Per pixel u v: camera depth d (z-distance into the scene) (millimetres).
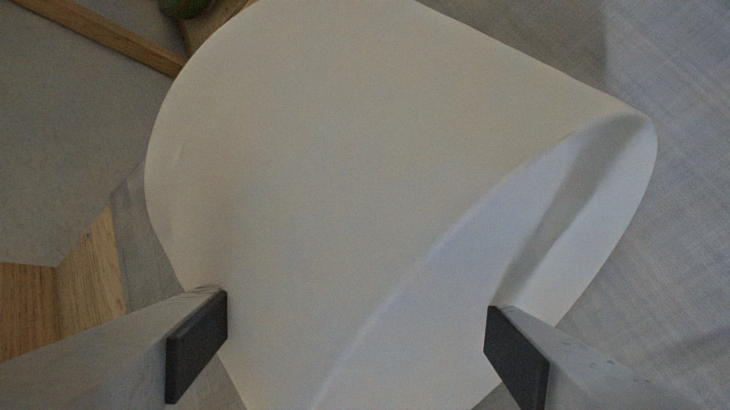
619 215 136
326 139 91
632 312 165
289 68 107
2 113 546
